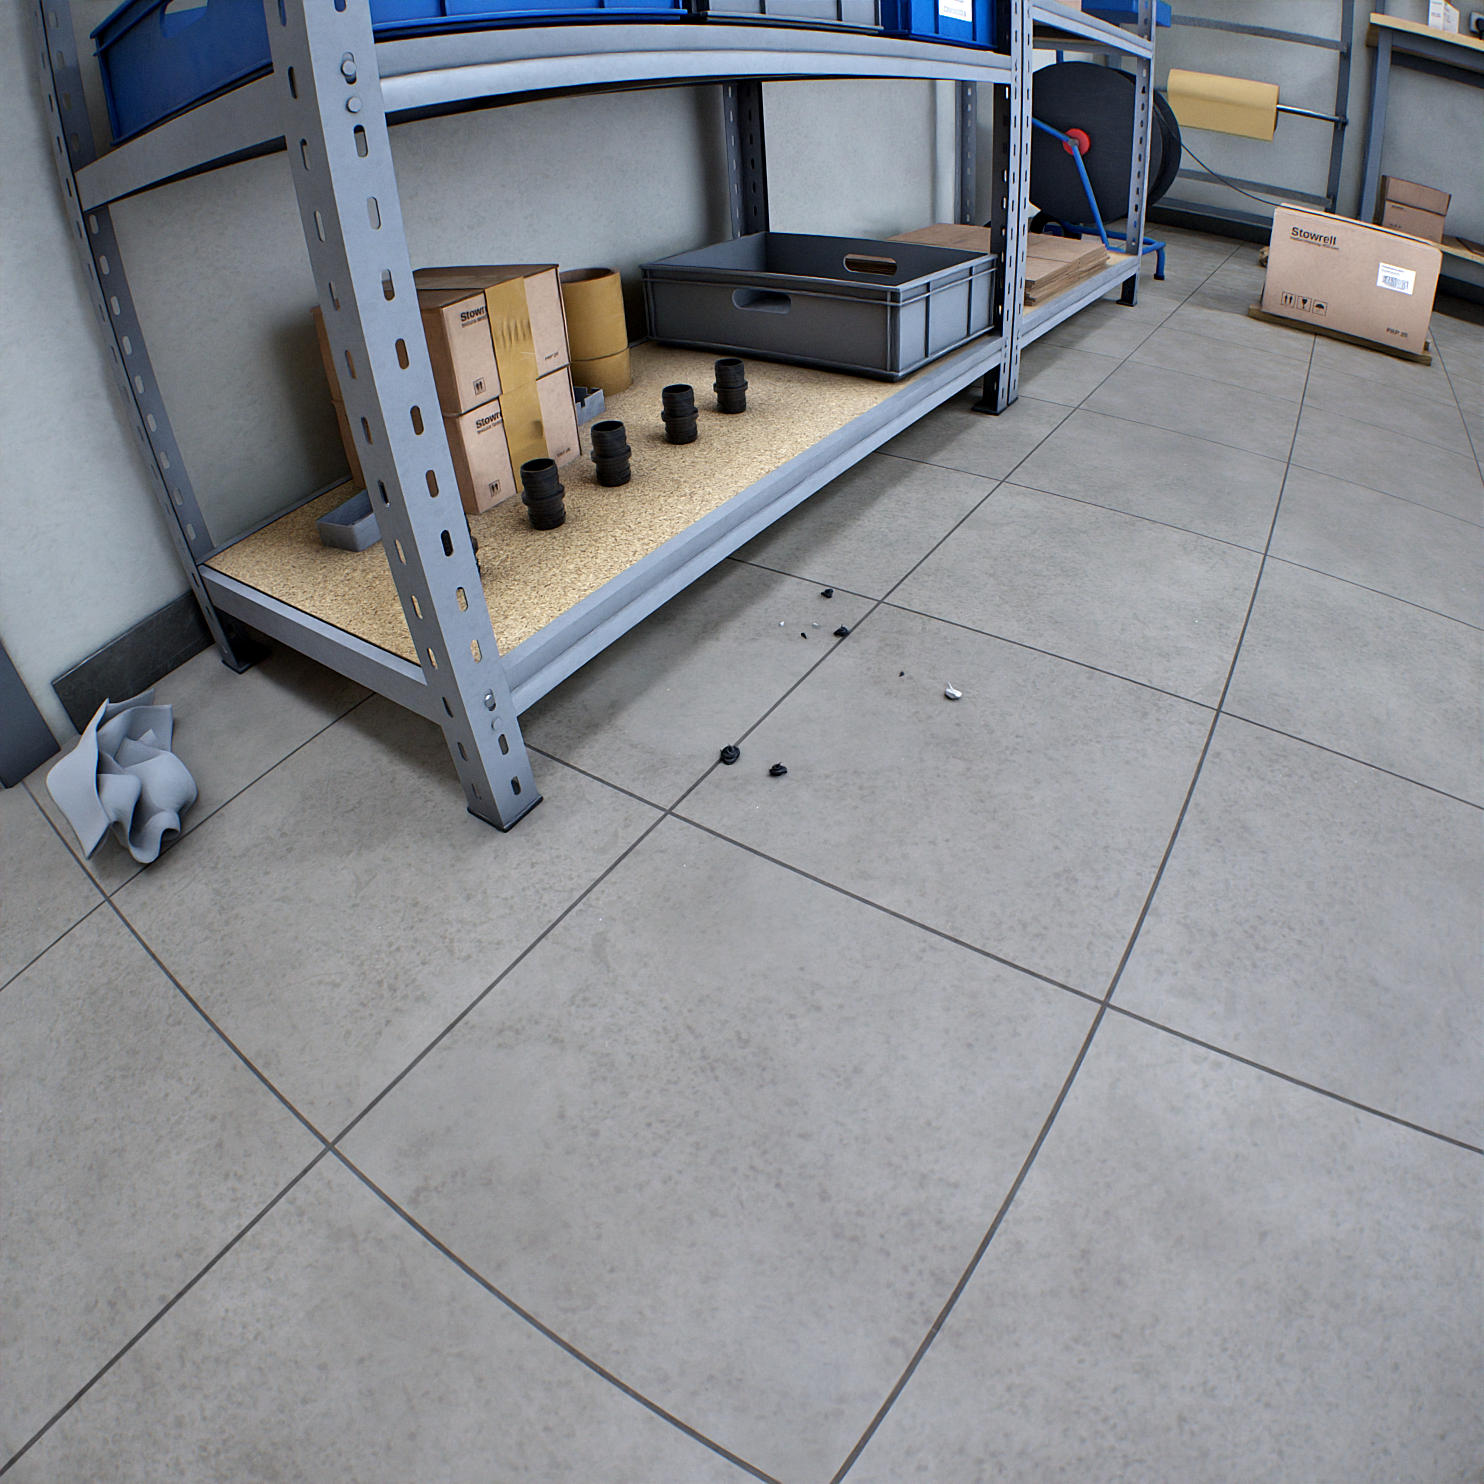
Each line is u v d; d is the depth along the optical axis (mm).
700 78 697
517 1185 442
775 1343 372
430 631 545
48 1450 286
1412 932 517
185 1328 361
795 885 600
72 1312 355
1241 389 1363
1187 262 2307
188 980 548
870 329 984
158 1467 295
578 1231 422
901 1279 394
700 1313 386
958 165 1833
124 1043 505
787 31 577
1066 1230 404
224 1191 429
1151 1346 349
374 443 463
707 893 599
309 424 903
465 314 694
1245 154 2587
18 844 657
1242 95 2217
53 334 619
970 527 973
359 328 413
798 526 990
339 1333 371
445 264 967
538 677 628
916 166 1797
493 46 394
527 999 538
